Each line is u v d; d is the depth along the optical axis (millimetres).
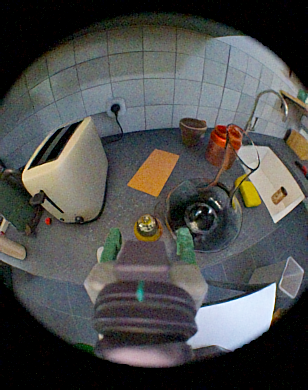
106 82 342
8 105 160
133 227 298
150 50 258
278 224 1134
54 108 340
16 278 535
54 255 231
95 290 56
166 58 297
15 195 196
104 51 220
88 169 248
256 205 311
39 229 268
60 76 234
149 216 248
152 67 328
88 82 315
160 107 493
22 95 187
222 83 398
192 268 80
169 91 432
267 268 672
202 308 192
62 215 247
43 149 210
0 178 137
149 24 139
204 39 202
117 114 442
